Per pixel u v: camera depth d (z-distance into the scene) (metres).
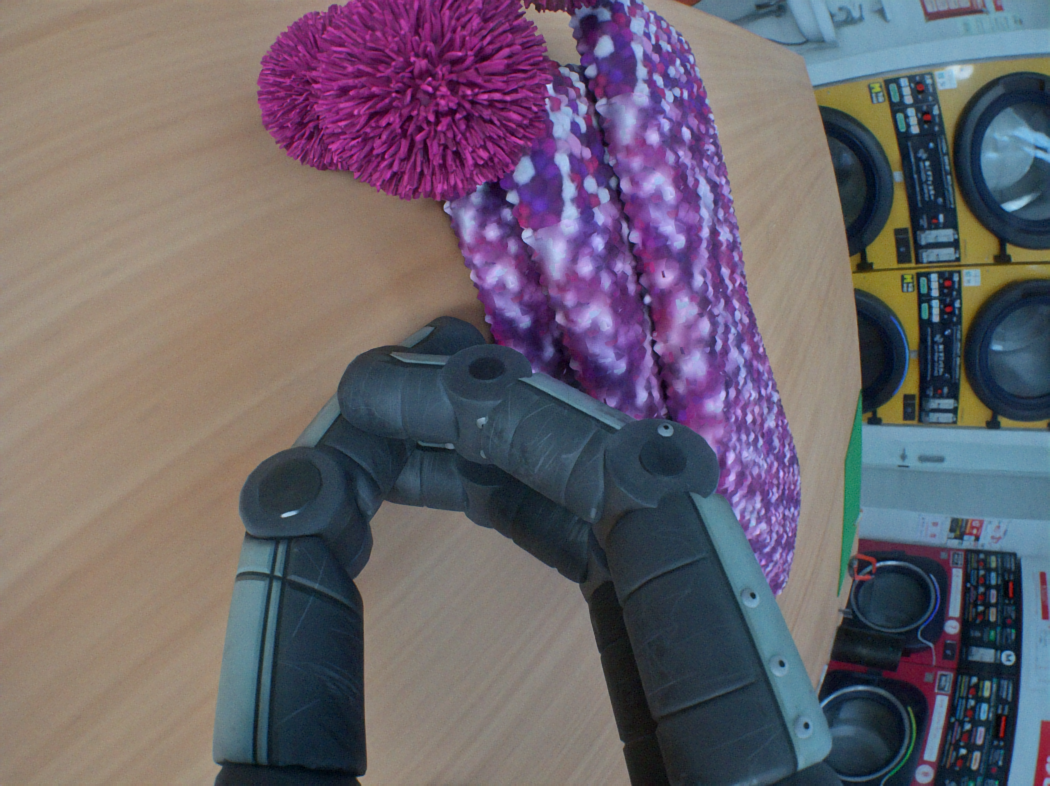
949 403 1.770
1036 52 0.835
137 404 0.085
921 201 1.472
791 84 0.587
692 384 0.137
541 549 0.089
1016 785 0.980
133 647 0.079
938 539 2.339
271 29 0.099
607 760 0.226
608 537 0.066
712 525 0.059
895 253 1.662
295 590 0.060
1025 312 1.780
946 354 1.690
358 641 0.064
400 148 0.066
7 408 0.062
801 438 0.502
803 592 0.593
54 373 0.071
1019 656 1.520
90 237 0.075
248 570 0.062
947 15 1.158
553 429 0.073
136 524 0.084
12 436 0.063
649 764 0.056
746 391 0.169
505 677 0.167
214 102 0.091
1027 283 1.266
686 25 0.296
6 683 0.053
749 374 0.172
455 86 0.062
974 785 1.109
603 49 0.110
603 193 0.127
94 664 0.071
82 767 0.062
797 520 0.282
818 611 0.741
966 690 1.526
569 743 0.199
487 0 0.058
